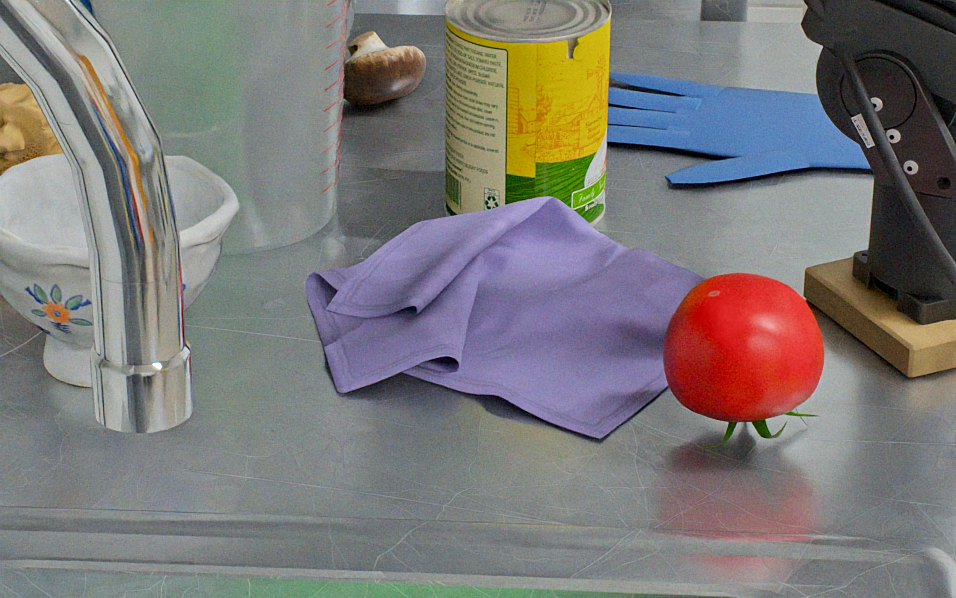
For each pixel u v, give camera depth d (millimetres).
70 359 1110
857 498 1034
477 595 983
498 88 1199
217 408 1096
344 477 1048
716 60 1425
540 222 1220
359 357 1122
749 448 1068
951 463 1058
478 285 1187
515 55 1190
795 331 1041
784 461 1059
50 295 1068
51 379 1118
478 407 1097
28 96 1250
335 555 994
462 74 1208
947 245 1115
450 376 1116
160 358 670
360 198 1274
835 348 1141
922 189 1094
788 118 1344
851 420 1087
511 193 1221
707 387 1044
